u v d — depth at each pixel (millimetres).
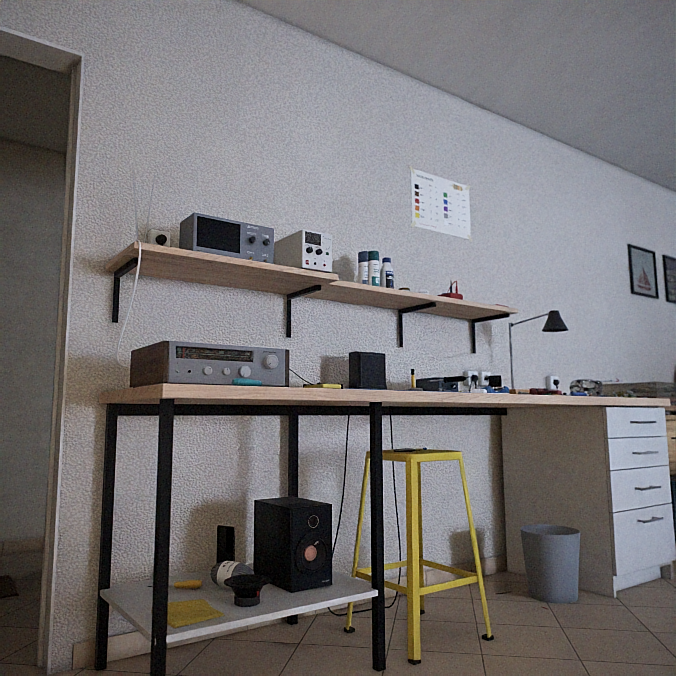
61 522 1894
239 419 2290
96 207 2067
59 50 2064
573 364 3601
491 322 3208
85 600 1909
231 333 2311
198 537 2146
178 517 2112
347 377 2610
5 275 3626
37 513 3583
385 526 2640
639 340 4080
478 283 3182
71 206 2049
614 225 4058
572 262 3717
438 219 3056
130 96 2183
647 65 2966
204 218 2020
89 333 2007
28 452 3591
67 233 2072
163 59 2275
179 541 2105
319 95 2696
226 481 2231
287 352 1854
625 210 4167
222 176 2365
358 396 1844
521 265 3415
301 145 2607
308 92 2662
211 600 1765
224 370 1707
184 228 2059
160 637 1470
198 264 1977
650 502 2789
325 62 2739
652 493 2808
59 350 2022
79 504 1931
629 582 2739
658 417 2918
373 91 2894
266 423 2356
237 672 1834
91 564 1931
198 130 2327
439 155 3117
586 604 2485
